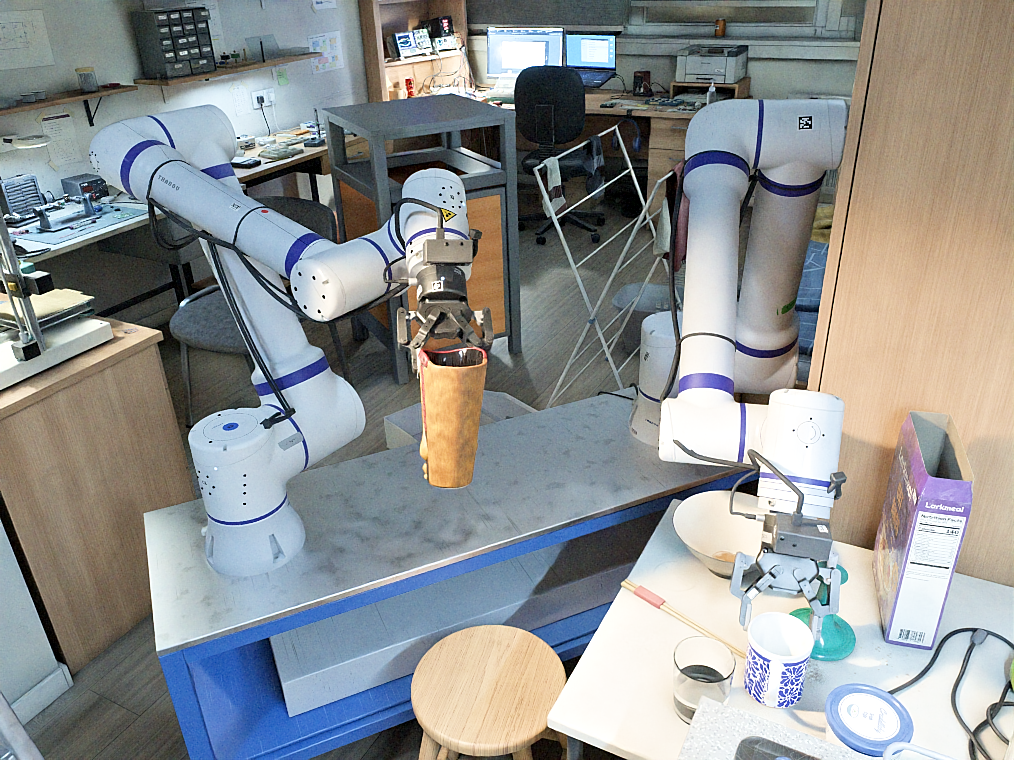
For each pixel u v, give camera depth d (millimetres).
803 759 857
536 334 3969
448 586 1969
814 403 1118
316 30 4823
